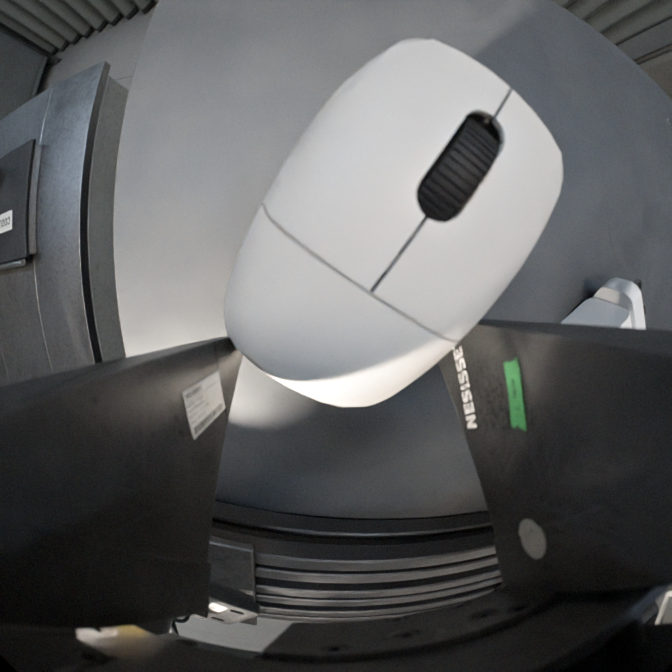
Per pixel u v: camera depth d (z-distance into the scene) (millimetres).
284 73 103
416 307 53
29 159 134
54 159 154
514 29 94
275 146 115
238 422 151
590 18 451
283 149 115
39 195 162
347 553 148
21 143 137
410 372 66
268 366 75
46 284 188
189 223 121
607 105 109
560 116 114
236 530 153
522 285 142
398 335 57
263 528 158
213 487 62
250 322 64
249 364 142
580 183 127
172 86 98
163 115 103
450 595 191
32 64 433
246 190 119
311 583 160
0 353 198
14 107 478
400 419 158
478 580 175
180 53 92
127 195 113
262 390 147
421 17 94
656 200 131
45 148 148
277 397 149
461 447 169
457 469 175
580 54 96
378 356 61
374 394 72
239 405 148
